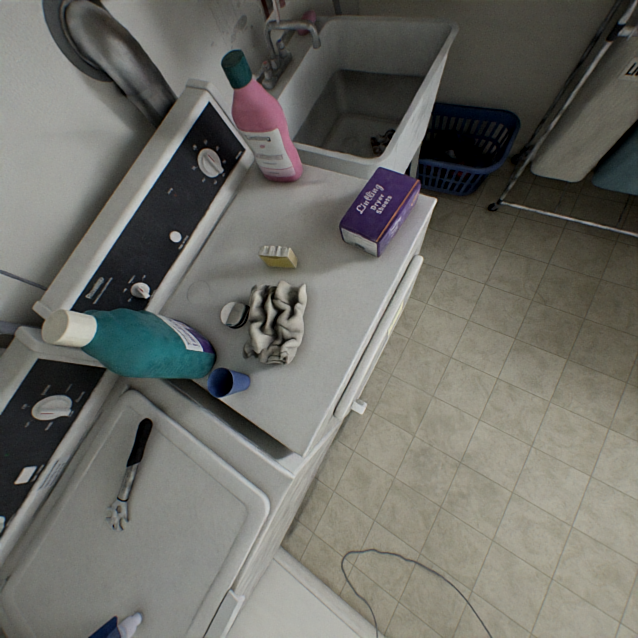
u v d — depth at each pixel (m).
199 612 0.487
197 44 0.728
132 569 0.539
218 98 0.631
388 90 1.031
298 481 0.657
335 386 0.550
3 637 0.626
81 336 0.402
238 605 0.480
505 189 1.385
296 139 1.032
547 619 1.012
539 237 1.368
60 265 0.676
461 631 1.063
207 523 0.526
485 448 1.197
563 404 1.167
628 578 0.987
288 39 0.976
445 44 0.764
